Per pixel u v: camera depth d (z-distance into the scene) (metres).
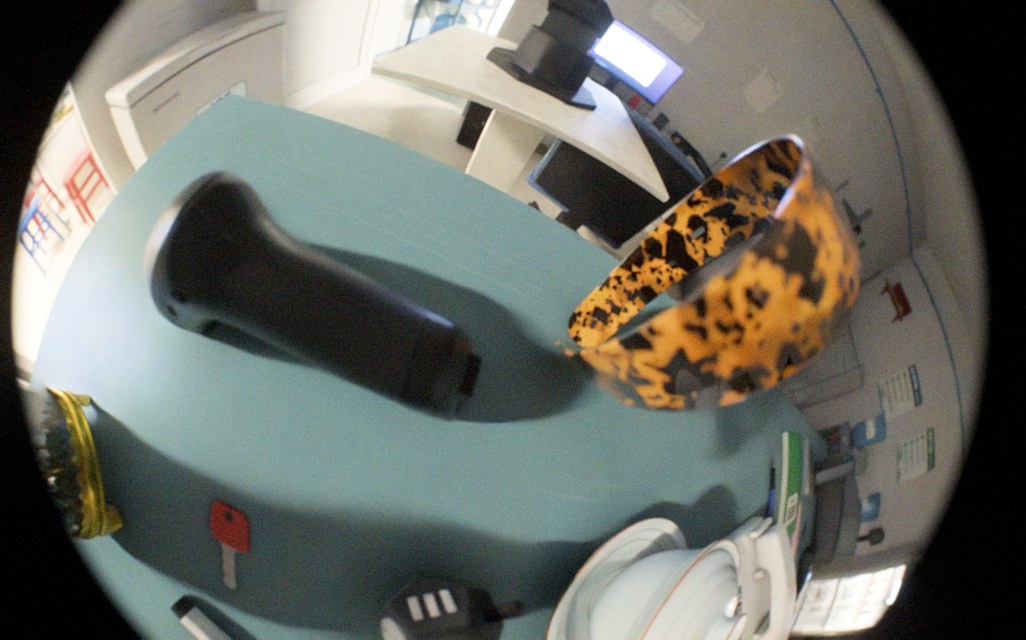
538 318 0.170
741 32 0.624
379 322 0.077
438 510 0.106
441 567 0.092
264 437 0.087
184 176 0.099
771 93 0.825
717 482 0.180
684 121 1.315
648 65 0.994
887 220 0.692
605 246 1.744
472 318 0.152
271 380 0.098
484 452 0.126
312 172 0.146
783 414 0.309
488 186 0.201
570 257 0.204
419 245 0.157
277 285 0.062
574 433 0.148
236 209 0.056
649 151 0.637
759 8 0.411
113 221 0.055
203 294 0.051
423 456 0.114
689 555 0.081
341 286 0.074
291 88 1.026
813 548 0.213
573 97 0.349
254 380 0.094
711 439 0.196
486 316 0.156
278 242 0.066
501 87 0.284
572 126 0.305
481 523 0.110
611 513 0.135
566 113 0.321
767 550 0.119
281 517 0.074
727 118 1.146
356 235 0.143
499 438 0.132
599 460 0.147
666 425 0.179
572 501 0.130
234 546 0.053
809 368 1.851
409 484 0.106
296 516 0.078
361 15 0.986
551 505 0.125
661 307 0.230
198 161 0.107
